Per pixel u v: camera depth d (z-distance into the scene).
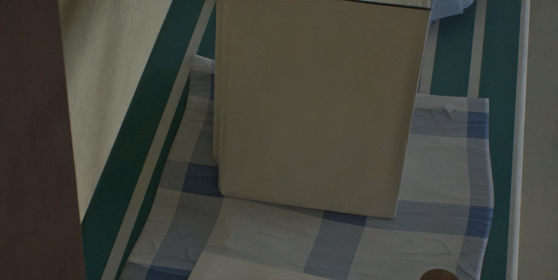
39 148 0.363
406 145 0.948
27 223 0.368
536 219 2.143
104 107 1.457
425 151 1.066
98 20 1.368
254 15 0.882
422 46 0.880
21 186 0.356
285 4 0.871
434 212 1.013
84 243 0.973
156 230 0.985
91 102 1.393
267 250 0.975
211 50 1.156
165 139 1.065
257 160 0.980
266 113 0.945
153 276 0.950
